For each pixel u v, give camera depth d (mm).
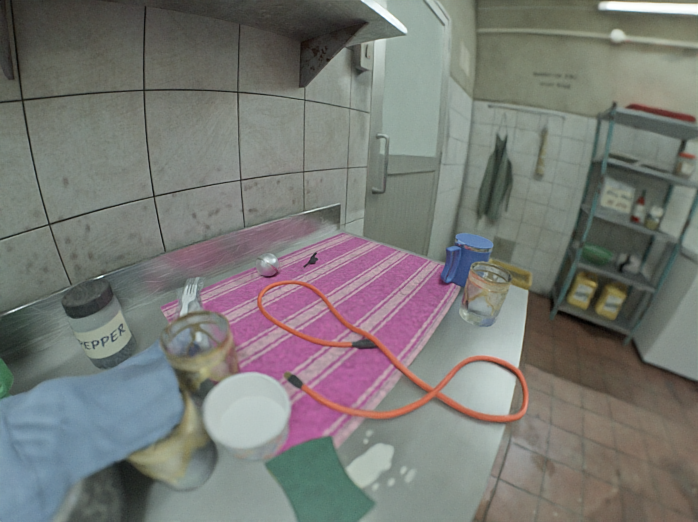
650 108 803
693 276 758
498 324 414
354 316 434
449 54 1222
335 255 659
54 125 228
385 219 1176
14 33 138
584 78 1190
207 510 151
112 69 264
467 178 2138
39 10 147
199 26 338
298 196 702
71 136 255
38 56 172
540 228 1832
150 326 371
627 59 923
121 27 242
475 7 1439
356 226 976
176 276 463
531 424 886
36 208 241
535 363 1239
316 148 695
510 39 1424
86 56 224
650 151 1038
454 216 2203
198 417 187
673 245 988
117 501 105
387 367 330
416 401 272
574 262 1401
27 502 73
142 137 351
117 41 249
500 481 680
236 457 206
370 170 930
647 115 806
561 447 742
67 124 243
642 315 1097
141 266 399
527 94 1536
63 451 100
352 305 463
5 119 169
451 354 354
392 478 195
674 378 861
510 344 364
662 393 803
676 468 460
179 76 357
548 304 1805
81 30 200
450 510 159
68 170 268
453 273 522
